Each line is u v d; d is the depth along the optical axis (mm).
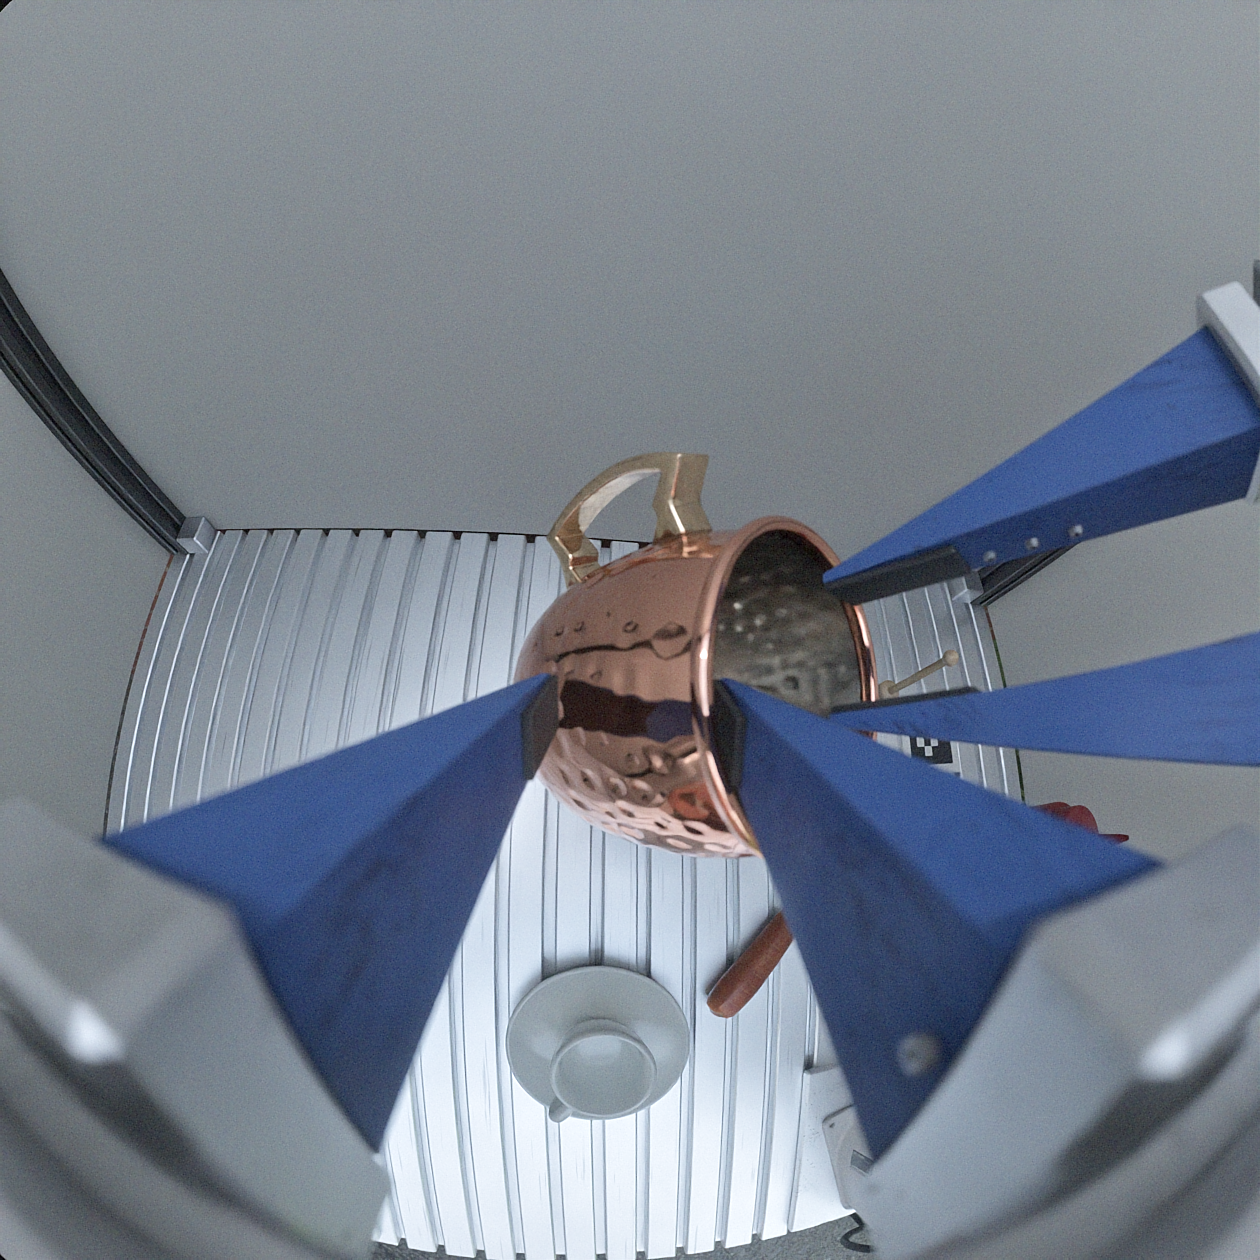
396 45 77
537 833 317
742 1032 275
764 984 292
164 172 84
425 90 99
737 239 175
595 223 169
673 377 258
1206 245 83
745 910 314
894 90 94
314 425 270
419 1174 188
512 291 201
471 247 175
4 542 141
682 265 190
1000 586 416
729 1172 221
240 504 336
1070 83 56
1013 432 264
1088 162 86
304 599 363
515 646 381
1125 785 261
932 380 239
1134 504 57
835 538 408
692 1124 239
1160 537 240
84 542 227
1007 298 174
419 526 391
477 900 57
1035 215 125
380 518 377
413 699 340
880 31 71
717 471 335
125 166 68
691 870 330
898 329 210
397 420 277
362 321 204
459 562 389
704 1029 274
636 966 289
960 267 166
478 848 59
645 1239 186
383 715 339
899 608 438
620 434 302
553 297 207
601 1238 186
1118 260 124
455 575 384
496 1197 190
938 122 101
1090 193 100
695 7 75
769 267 188
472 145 127
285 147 103
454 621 369
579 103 115
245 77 64
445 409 273
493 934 284
